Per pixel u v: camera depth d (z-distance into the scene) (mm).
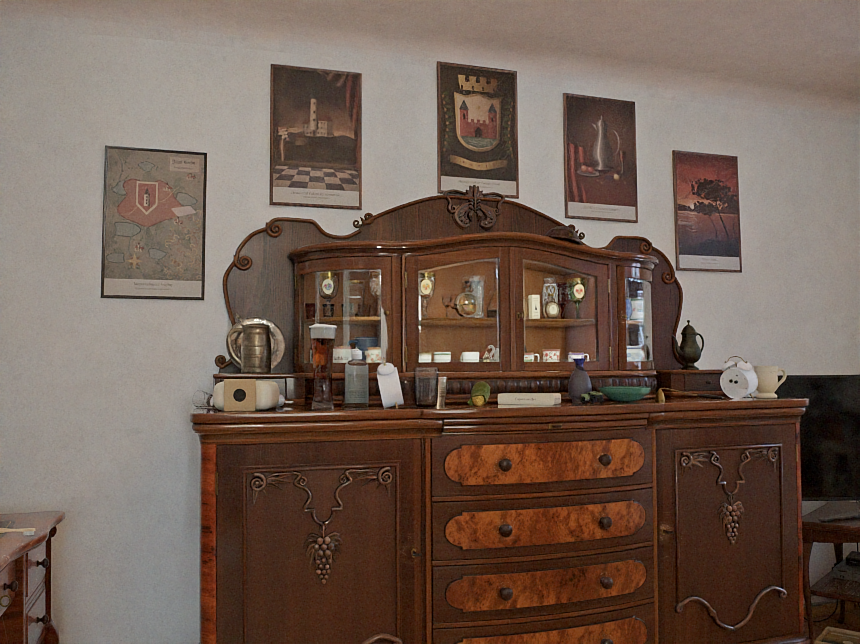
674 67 3170
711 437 2537
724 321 3337
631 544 2382
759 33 2834
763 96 3437
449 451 2224
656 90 3290
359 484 2164
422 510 2220
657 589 2425
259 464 2087
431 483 2222
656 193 3269
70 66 2583
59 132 2561
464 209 2937
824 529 2865
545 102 3130
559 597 2265
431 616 2194
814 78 3278
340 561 2135
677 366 3212
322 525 2120
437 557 2202
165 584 2581
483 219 2981
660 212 3270
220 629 2030
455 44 2934
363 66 2901
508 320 2600
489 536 2222
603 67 3150
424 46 2928
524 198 3075
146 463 2587
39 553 1961
